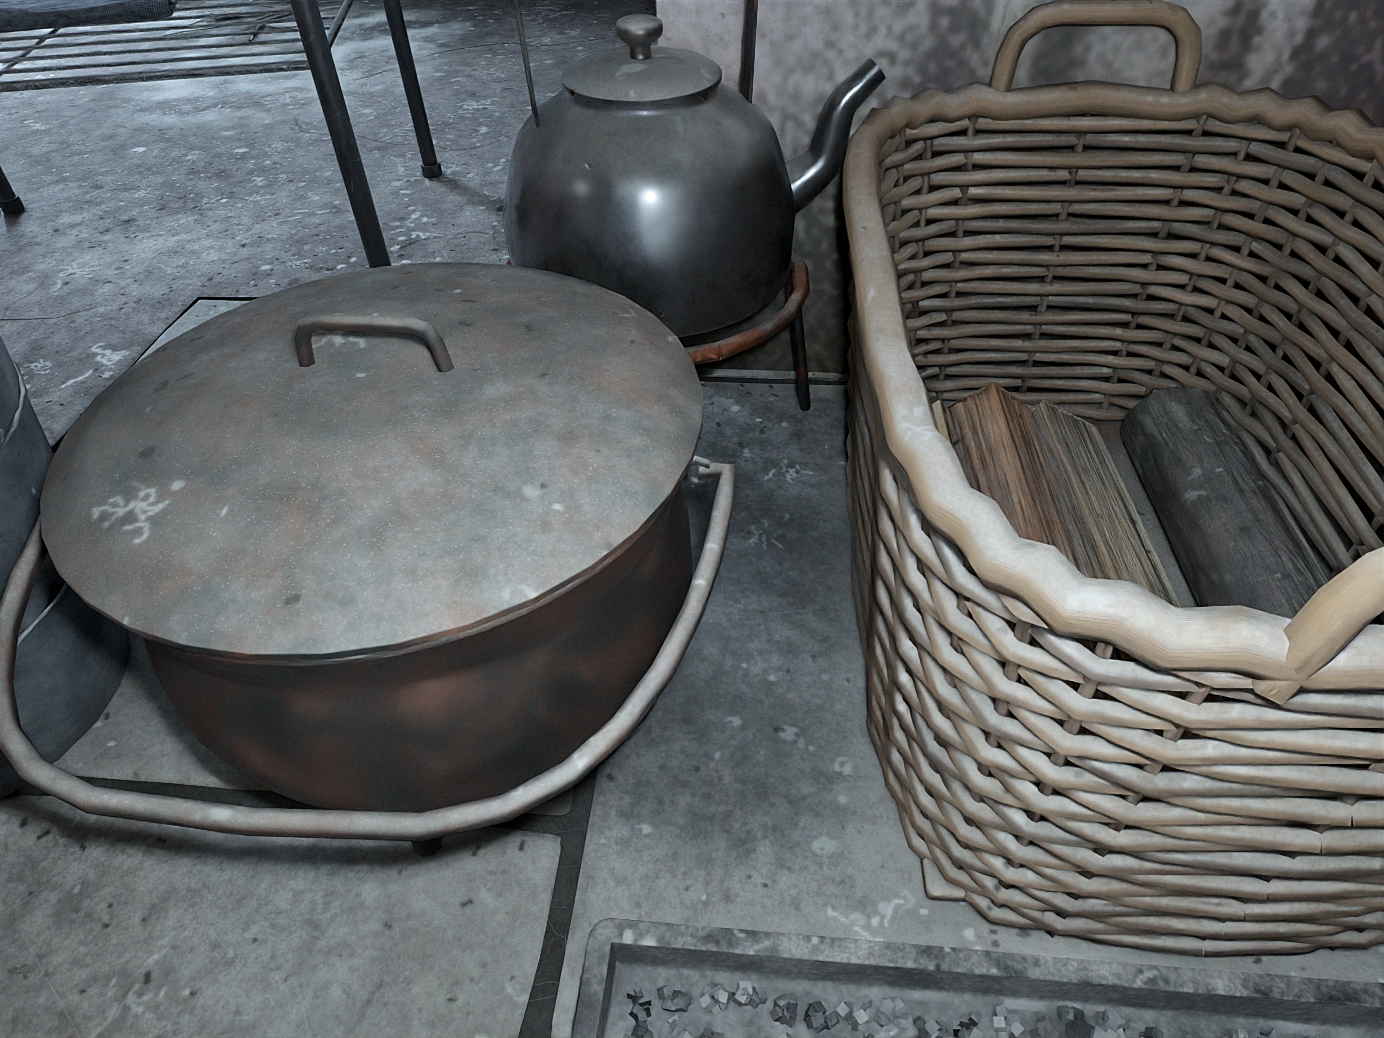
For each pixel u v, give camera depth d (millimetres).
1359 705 304
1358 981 434
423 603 342
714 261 575
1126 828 395
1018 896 461
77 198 1227
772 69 697
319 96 748
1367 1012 431
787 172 632
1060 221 705
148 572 351
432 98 1486
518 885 515
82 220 1175
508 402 406
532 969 484
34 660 538
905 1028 438
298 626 336
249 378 421
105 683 603
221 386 420
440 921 502
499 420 398
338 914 506
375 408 401
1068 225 705
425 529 358
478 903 508
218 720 402
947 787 441
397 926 500
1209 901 431
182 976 482
